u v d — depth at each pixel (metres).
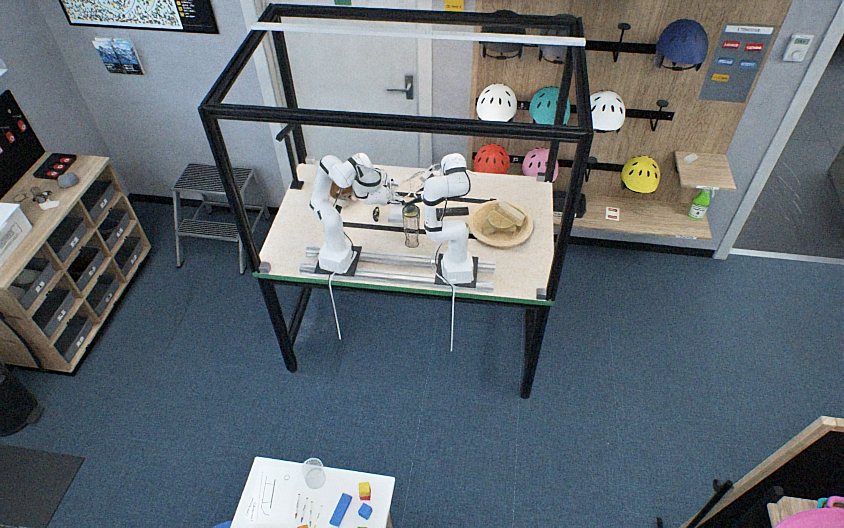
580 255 3.834
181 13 3.147
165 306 3.617
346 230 2.841
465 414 3.091
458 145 3.486
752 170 3.292
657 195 3.496
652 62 2.921
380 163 3.798
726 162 3.183
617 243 3.834
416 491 2.825
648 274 3.714
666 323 3.457
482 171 3.205
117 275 3.566
